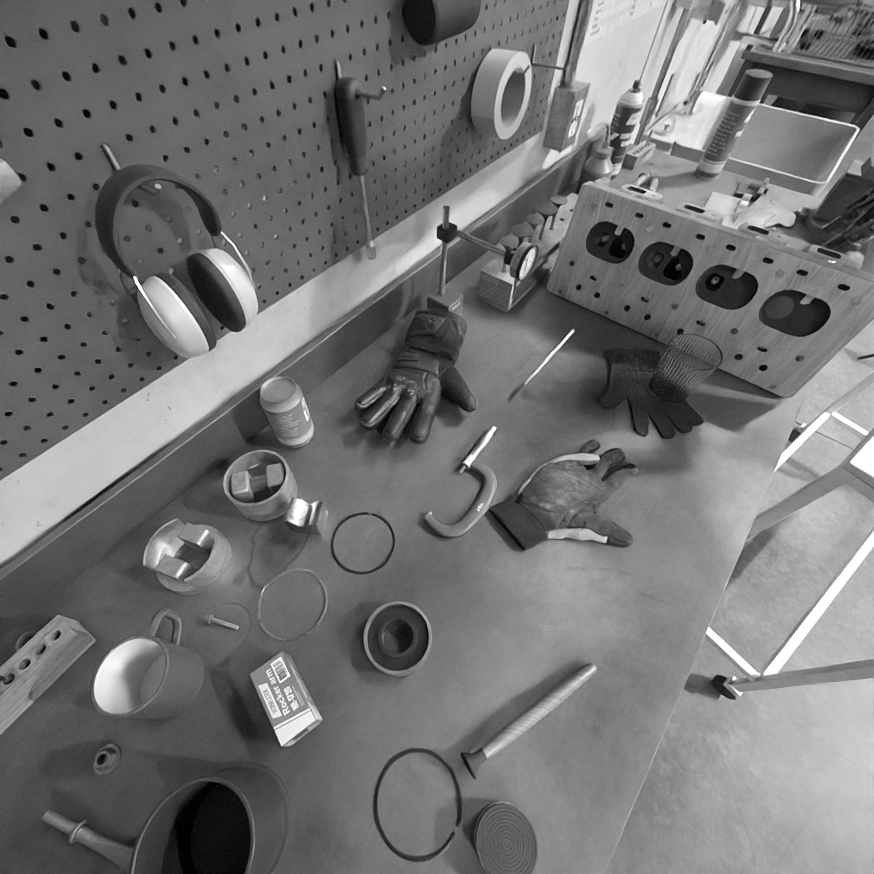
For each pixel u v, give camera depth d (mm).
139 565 621
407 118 641
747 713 1283
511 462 715
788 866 1098
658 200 792
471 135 778
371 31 524
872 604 1454
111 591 601
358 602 591
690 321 811
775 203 1121
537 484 673
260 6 421
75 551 584
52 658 518
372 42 532
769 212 1073
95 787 481
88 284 434
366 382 815
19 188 358
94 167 388
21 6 308
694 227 731
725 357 806
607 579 606
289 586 603
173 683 471
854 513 1640
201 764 492
